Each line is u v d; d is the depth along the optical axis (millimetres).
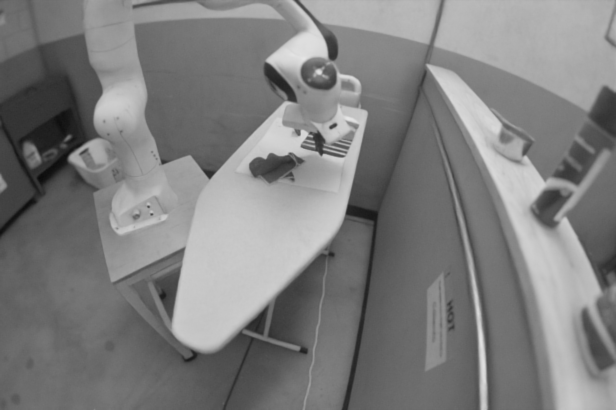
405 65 1139
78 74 1645
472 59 1008
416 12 955
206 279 472
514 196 344
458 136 604
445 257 534
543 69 891
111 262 585
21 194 1468
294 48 473
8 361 795
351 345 1222
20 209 1595
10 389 696
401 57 1119
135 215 657
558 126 1027
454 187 544
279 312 1327
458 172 567
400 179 1281
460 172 555
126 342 1086
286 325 1278
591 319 162
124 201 633
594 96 832
